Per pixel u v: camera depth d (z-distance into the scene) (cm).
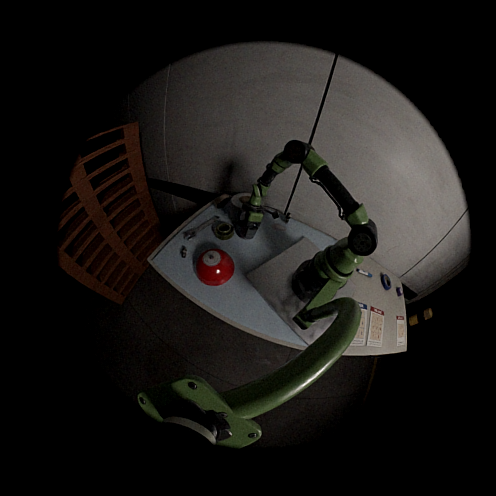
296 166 52.4
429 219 25.4
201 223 56.2
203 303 34.6
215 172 70.4
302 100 25.3
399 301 44.8
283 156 26.2
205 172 72.5
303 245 56.9
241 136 48.4
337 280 29.3
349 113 21.6
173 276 37.2
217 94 27.9
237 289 40.3
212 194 81.8
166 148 62.6
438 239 24.0
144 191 75.8
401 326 32.1
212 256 38.0
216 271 37.3
